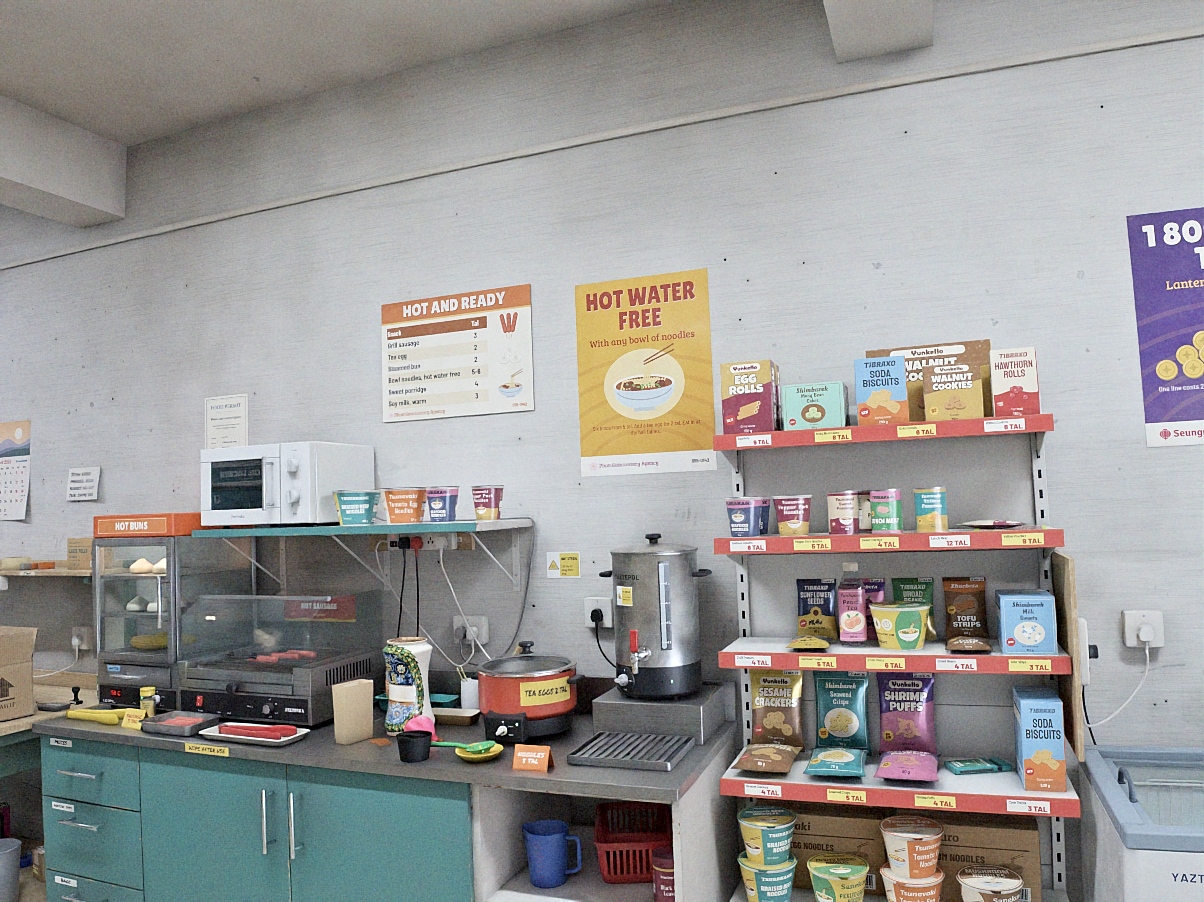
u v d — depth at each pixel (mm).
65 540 3392
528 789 1988
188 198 3242
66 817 2505
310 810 2181
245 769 2263
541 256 2686
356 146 2967
